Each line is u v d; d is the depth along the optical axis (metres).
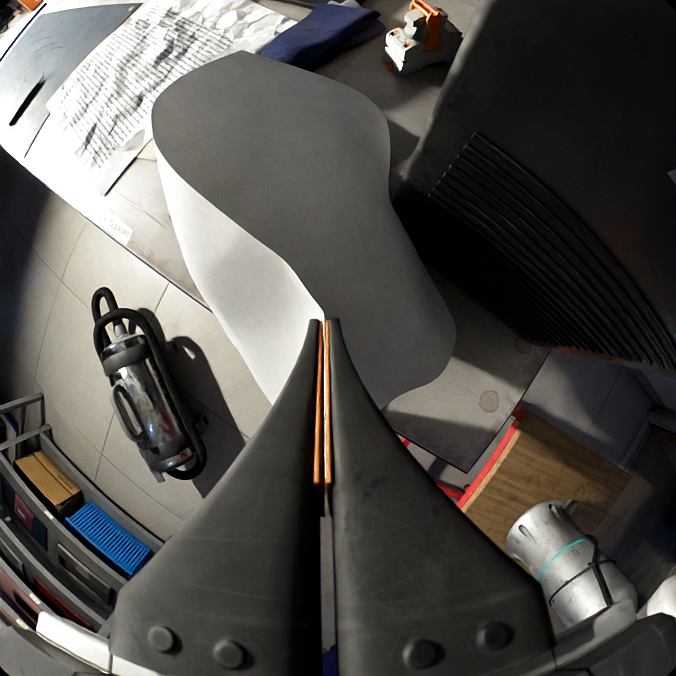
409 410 0.275
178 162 0.144
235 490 0.051
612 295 0.095
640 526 1.099
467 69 0.054
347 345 0.204
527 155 0.070
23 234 1.029
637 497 1.076
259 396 1.063
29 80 0.237
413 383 0.222
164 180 0.115
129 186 0.261
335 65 0.242
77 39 0.230
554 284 0.128
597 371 1.017
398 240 0.168
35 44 0.224
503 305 0.213
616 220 0.064
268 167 0.155
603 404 1.030
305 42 0.212
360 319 0.179
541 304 0.163
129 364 0.814
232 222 0.105
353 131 0.165
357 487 0.052
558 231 0.092
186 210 0.114
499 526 0.465
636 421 1.032
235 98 0.153
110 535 0.965
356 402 0.071
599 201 0.063
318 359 0.087
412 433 0.278
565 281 0.119
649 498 1.077
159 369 0.890
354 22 0.209
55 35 0.224
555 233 0.094
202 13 0.231
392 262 0.168
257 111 0.156
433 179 0.122
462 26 0.228
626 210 0.057
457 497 0.945
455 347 0.269
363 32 0.226
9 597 0.438
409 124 0.248
